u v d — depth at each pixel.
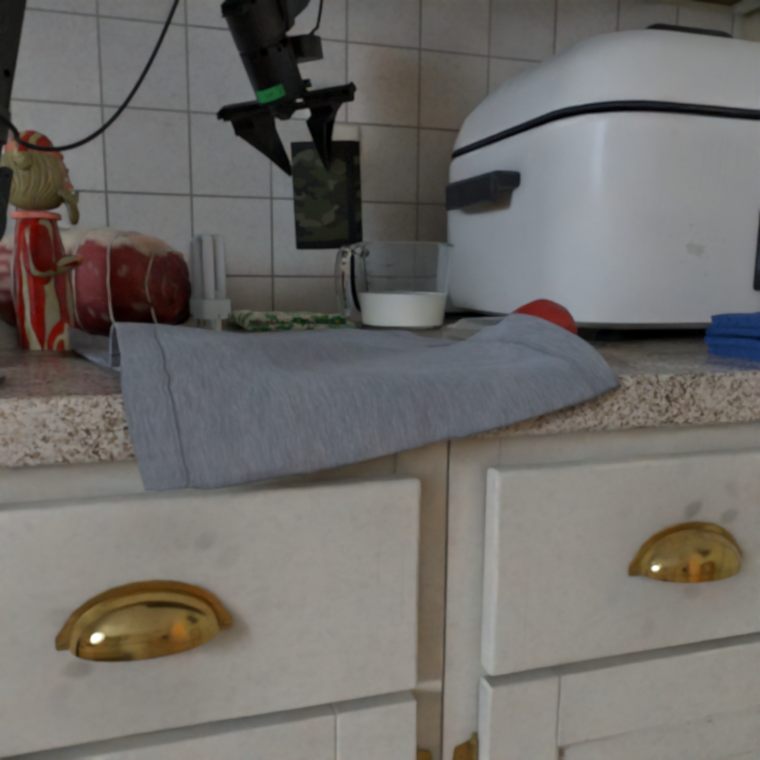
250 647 0.450
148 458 0.388
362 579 0.465
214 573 0.436
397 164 1.052
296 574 0.452
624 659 0.547
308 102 0.814
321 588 0.458
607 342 0.717
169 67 0.945
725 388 0.511
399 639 0.480
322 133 0.813
